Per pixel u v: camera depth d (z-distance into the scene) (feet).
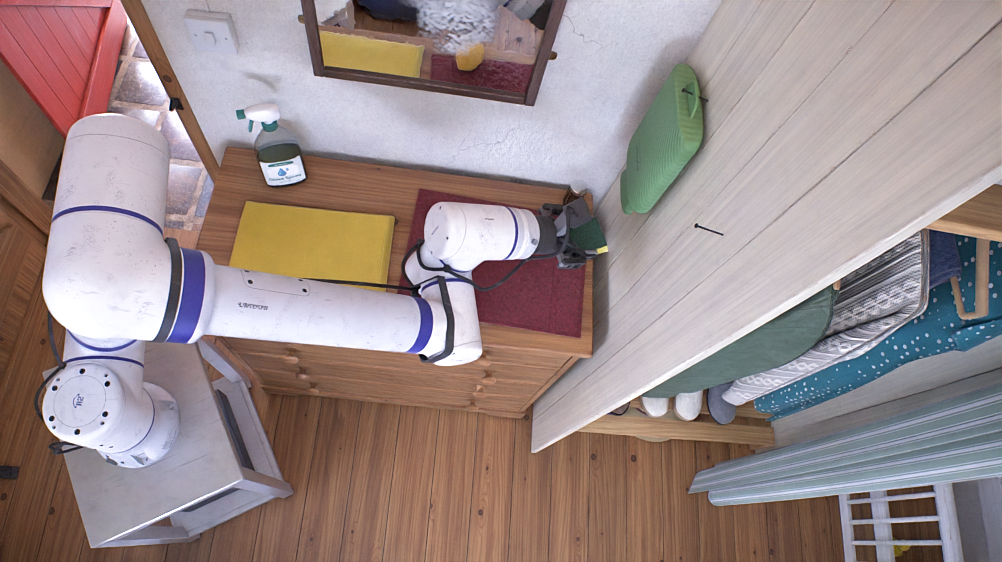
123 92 8.132
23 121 6.778
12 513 5.899
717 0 3.192
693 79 3.333
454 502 6.659
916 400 4.917
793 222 2.310
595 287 5.104
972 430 3.188
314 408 6.844
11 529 5.836
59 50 6.657
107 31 7.787
